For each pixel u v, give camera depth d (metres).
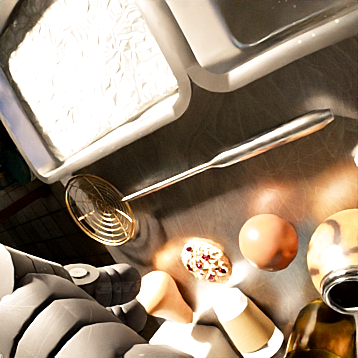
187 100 0.249
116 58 0.303
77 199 0.487
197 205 0.357
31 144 0.433
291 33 0.205
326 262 0.217
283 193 0.291
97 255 2.416
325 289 0.211
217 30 0.233
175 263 0.438
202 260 0.386
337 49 0.207
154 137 0.338
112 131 0.362
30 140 0.433
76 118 0.382
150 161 0.360
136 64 0.297
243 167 0.299
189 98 0.247
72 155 0.427
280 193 0.293
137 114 0.329
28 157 0.426
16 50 0.376
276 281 0.354
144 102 0.314
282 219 0.282
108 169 0.408
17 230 3.072
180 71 0.239
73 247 2.566
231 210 0.335
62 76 0.358
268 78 0.245
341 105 0.226
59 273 0.056
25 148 0.425
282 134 0.244
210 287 0.424
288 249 0.265
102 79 0.326
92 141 0.388
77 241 2.472
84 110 0.367
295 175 0.276
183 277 0.445
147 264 0.478
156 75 0.291
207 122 0.294
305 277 0.329
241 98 0.265
